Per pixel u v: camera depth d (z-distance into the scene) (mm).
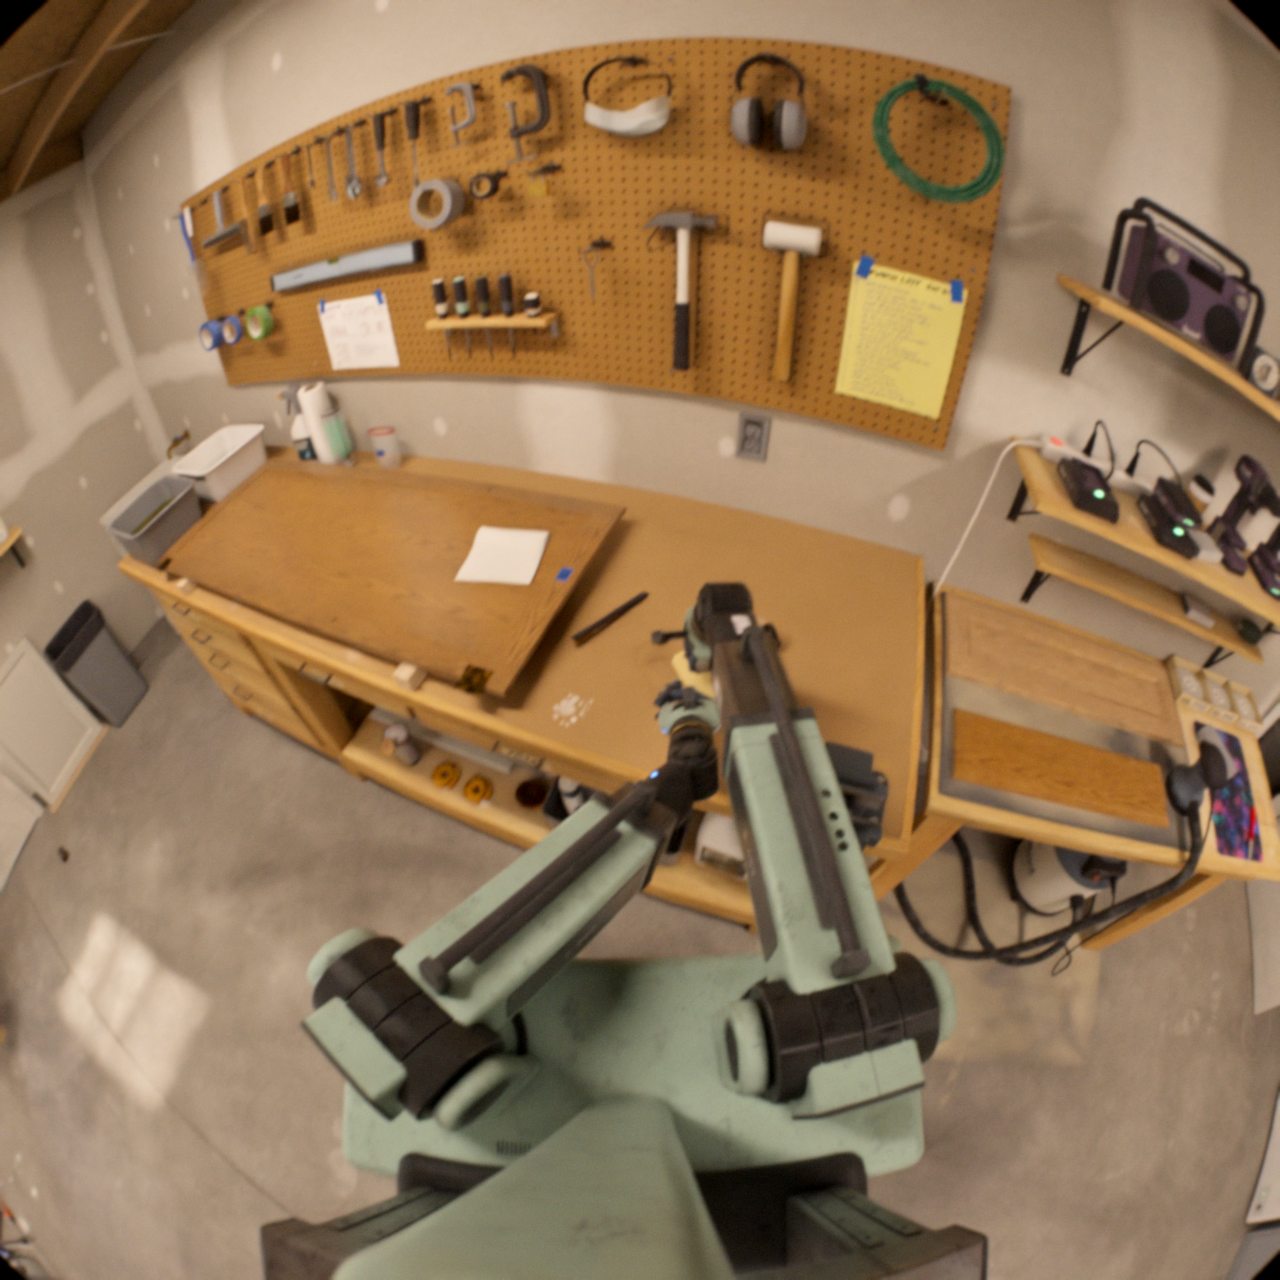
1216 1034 878
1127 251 466
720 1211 321
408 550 1179
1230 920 1171
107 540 1854
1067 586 1091
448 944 389
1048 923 1399
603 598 1136
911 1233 178
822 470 1175
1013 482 991
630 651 1044
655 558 1214
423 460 1549
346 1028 303
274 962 1378
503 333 1153
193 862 1572
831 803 460
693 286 944
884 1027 307
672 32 547
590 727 937
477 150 807
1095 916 931
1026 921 1421
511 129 720
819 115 600
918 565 1200
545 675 1010
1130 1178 644
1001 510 1049
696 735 700
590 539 1171
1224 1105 635
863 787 713
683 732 708
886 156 574
